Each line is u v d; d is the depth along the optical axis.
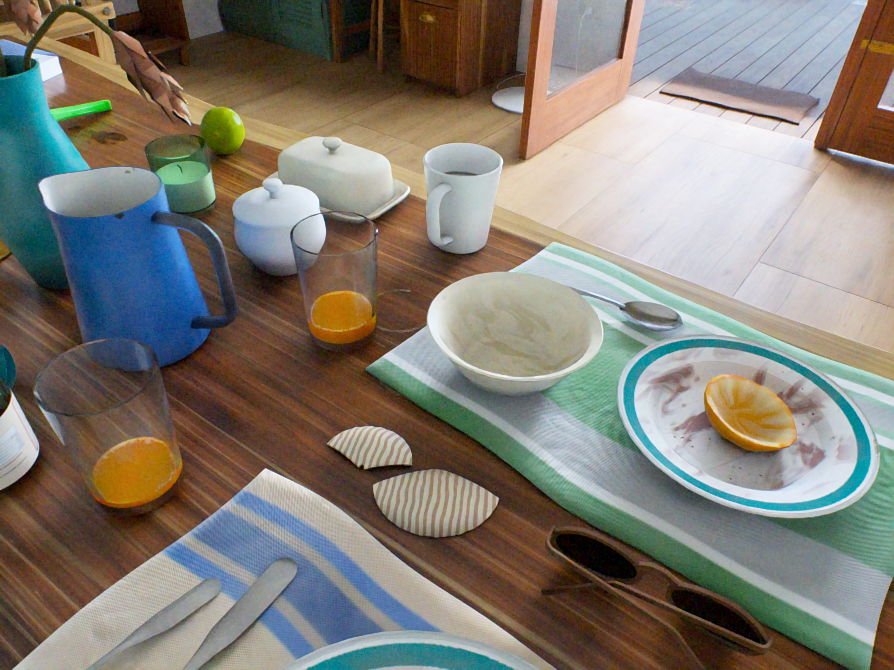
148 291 0.568
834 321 1.929
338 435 0.551
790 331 0.674
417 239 0.790
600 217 2.356
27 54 0.581
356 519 0.492
